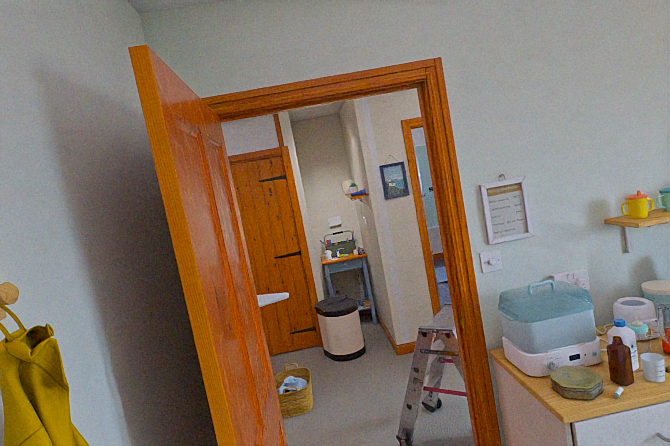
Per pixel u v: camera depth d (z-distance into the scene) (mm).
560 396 1371
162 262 1333
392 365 3705
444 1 1670
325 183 5006
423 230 3800
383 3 1653
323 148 4969
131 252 1125
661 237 1826
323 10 1638
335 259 4705
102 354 892
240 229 1601
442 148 1704
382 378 3507
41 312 728
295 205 4268
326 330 4020
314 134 4947
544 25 1709
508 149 1741
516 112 1731
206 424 1454
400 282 3838
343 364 3904
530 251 1786
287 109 1698
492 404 1811
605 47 1736
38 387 545
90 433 800
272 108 1676
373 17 1655
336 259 4698
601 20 1725
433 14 1671
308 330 4406
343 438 2802
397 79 1667
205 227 1055
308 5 1632
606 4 1721
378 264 4079
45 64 889
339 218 5020
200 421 1401
